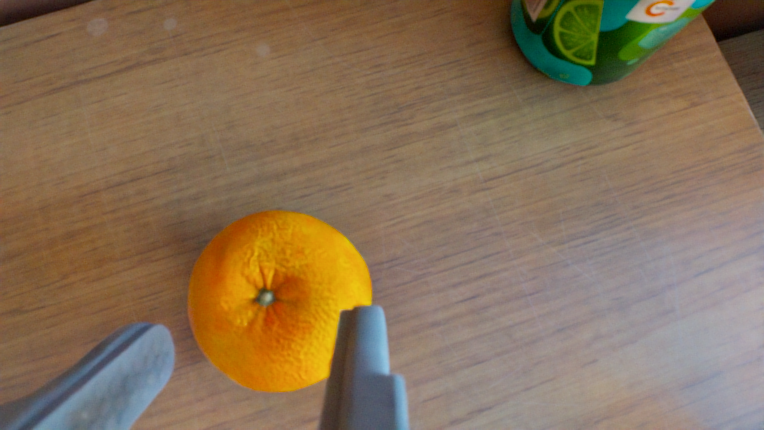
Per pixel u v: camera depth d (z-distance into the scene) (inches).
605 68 6.40
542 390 6.35
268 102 7.14
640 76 7.31
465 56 7.34
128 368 3.54
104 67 7.23
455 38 7.40
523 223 6.81
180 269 6.62
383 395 2.62
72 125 7.03
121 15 7.42
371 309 4.00
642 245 6.77
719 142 7.11
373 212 6.82
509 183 6.93
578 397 6.34
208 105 7.12
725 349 6.48
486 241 6.75
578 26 5.78
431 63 7.31
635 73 7.32
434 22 7.45
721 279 6.68
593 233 6.80
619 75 6.71
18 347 6.37
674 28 5.54
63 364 6.34
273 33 7.38
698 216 6.87
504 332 6.50
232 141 7.01
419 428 6.23
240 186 6.87
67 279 6.57
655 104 7.22
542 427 6.25
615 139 7.09
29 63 7.23
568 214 6.85
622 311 6.58
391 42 7.37
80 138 6.99
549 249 6.74
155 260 6.64
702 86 7.29
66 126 7.03
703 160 7.04
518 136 7.08
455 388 6.34
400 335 6.47
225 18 7.43
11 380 6.28
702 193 6.94
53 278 6.57
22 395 6.25
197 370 6.35
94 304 6.50
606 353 6.46
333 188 6.88
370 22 7.44
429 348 6.44
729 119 7.19
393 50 7.35
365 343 3.35
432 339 6.47
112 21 7.40
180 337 6.43
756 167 7.03
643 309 6.58
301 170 6.93
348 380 2.80
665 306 6.60
